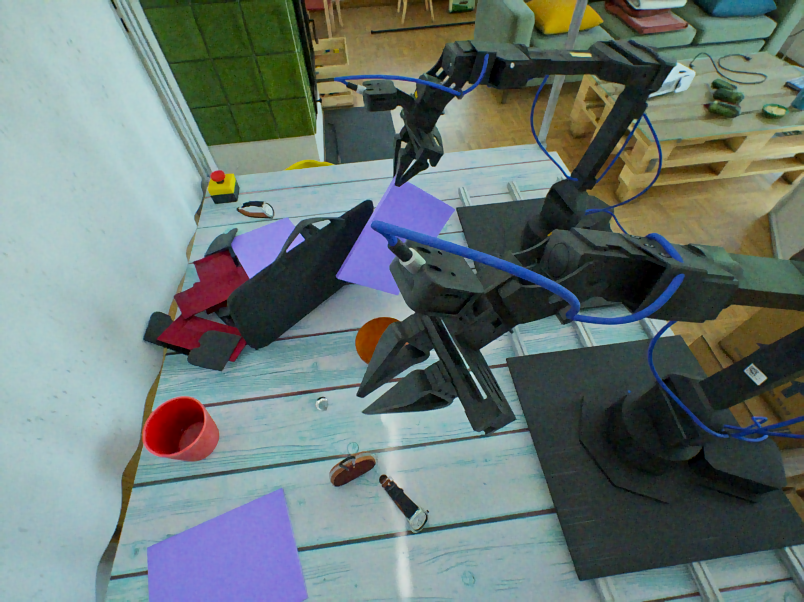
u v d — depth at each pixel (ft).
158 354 2.783
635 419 2.102
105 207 2.466
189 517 2.215
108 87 2.588
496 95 9.995
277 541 2.102
